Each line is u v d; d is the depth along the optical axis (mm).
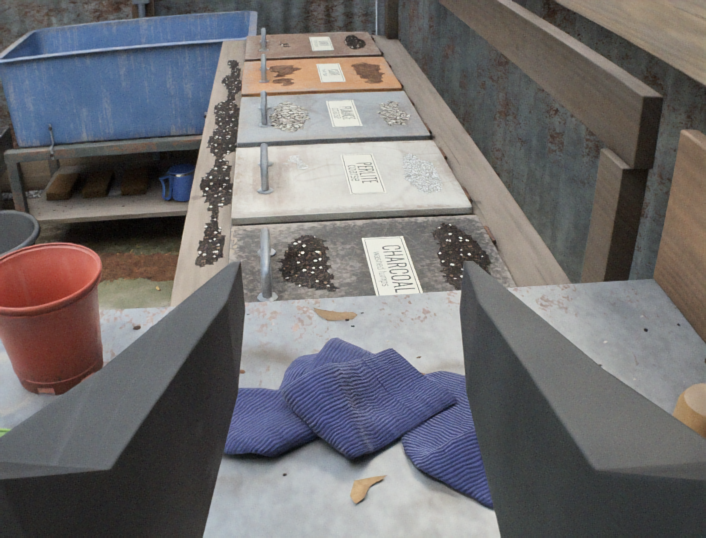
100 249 2522
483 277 118
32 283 533
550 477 85
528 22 881
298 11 2729
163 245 2539
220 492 433
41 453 75
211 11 2705
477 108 1669
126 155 2945
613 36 967
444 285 829
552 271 889
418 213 1002
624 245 690
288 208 1002
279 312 599
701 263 550
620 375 521
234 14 2532
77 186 2599
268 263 802
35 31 2466
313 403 462
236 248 908
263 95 1322
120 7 2660
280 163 1140
